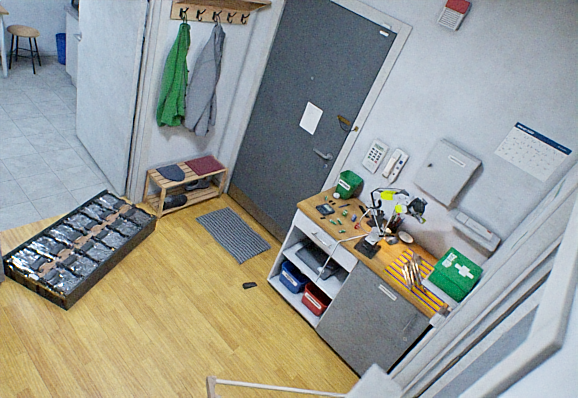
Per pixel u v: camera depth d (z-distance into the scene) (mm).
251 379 2505
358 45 2622
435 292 1823
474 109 2258
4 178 3183
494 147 2240
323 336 2836
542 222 1395
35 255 2551
